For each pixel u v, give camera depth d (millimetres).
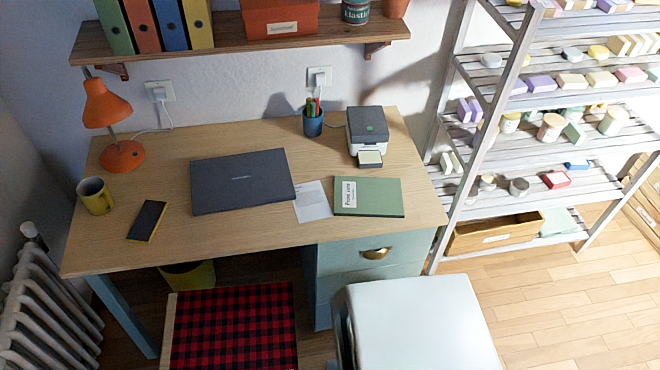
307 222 1288
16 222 1337
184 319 1371
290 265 2030
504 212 1711
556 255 2102
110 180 1376
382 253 1365
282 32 1164
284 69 1457
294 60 1439
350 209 1308
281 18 1134
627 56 1502
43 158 1546
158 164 1427
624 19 1176
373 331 1104
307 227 1276
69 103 1402
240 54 1386
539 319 1882
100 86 1090
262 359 1296
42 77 1318
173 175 1397
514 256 2093
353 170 1431
